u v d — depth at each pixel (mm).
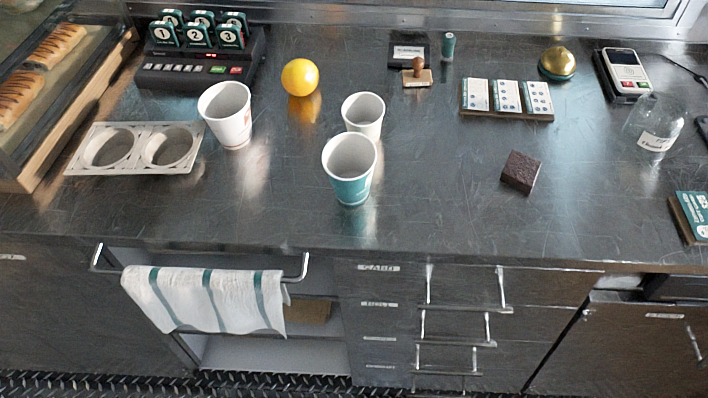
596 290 860
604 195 830
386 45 1115
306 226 768
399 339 1008
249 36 1044
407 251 744
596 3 1064
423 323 922
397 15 1083
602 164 879
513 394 1323
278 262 1002
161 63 998
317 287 966
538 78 1047
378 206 799
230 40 994
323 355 1298
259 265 996
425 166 863
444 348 1037
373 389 1321
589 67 1080
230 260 1001
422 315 914
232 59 1011
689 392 1198
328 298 958
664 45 1106
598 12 1068
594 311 869
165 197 799
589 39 1101
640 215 803
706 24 1077
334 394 1309
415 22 1095
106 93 971
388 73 1043
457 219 786
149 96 969
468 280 803
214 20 1019
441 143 904
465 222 783
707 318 879
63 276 847
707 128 943
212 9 1089
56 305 941
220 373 1337
